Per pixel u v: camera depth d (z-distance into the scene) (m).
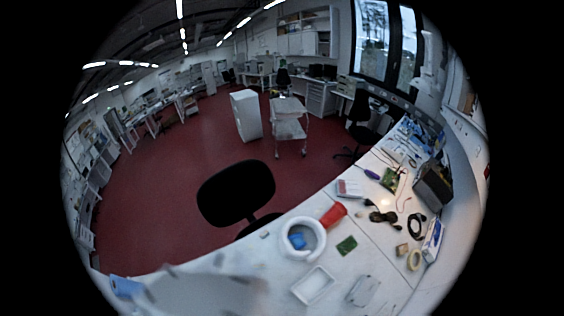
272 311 0.257
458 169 0.256
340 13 1.232
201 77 6.309
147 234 1.144
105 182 1.766
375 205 0.483
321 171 1.837
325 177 1.757
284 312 0.252
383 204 0.496
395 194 0.510
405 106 1.462
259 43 4.156
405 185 0.544
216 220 0.610
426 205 0.414
